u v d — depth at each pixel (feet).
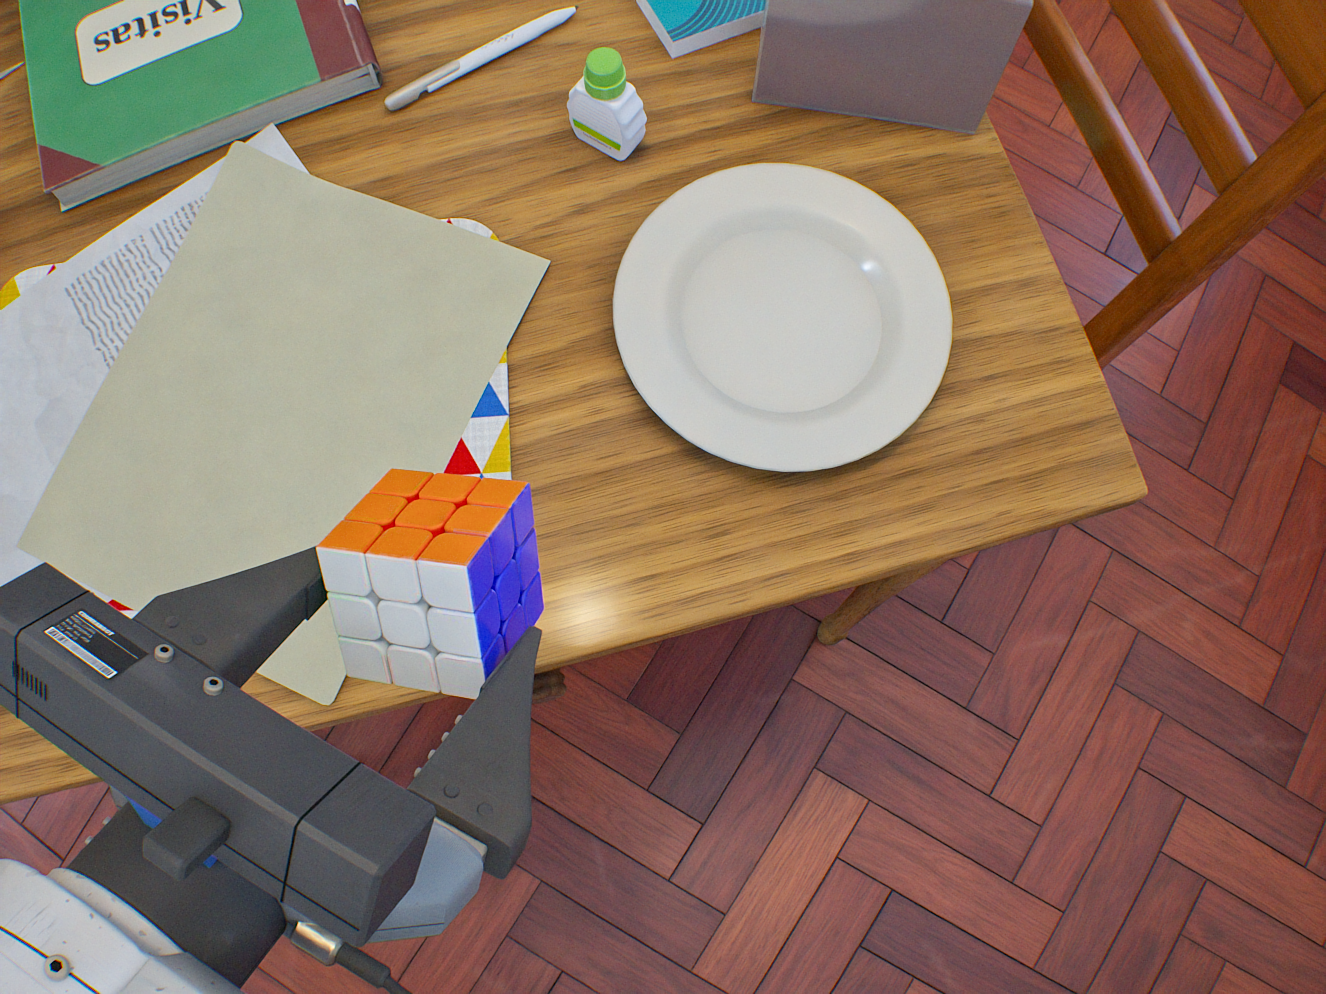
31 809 4.121
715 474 1.934
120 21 2.124
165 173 2.118
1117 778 4.125
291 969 3.962
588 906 4.029
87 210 2.100
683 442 1.951
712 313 1.999
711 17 2.142
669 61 2.171
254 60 2.082
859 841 4.082
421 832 0.775
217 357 1.989
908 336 1.949
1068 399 1.968
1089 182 4.843
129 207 2.098
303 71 2.071
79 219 2.094
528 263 2.035
